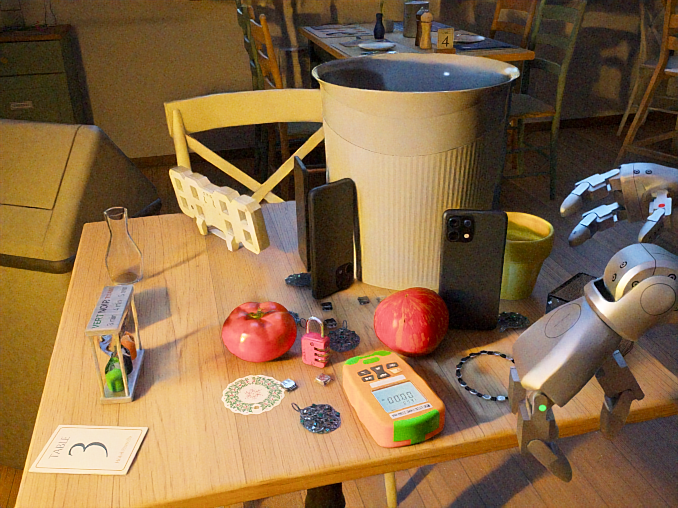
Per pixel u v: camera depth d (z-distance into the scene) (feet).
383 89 3.421
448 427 2.220
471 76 3.274
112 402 2.360
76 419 2.294
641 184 2.989
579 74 13.914
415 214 2.868
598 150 12.912
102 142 4.504
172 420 2.279
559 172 11.798
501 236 2.551
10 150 4.542
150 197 5.140
